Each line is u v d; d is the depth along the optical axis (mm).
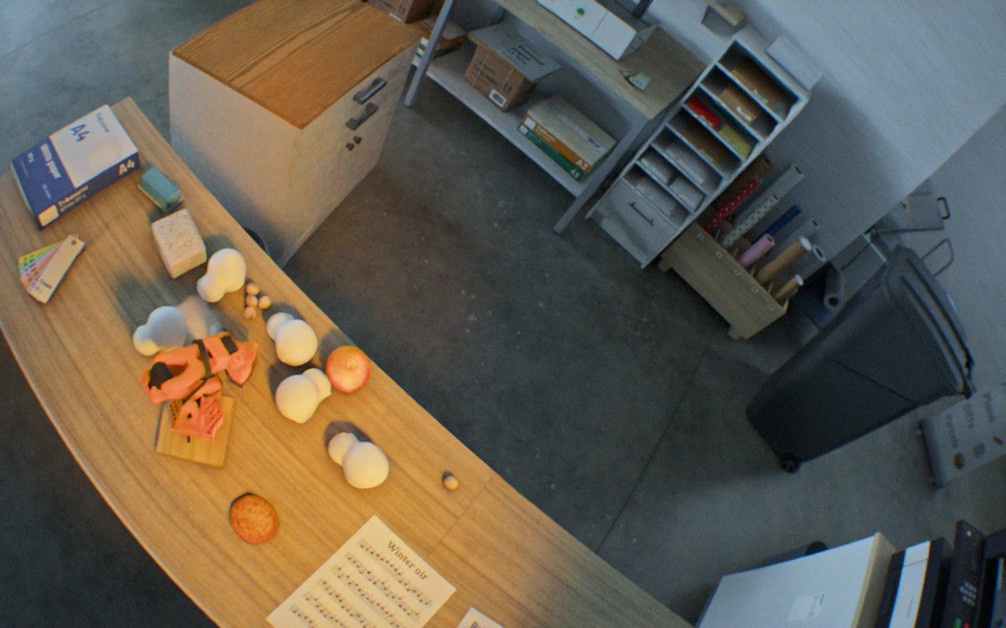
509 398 2235
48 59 2049
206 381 768
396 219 2469
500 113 2810
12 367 1391
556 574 1019
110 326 893
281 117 1507
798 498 2590
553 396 2323
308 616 796
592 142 2743
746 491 2472
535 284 2599
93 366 839
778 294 2690
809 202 2532
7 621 936
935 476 3296
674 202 2729
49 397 763
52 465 1326
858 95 2062
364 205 2437
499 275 2540
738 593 1877
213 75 1476
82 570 1207
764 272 2666
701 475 2414
